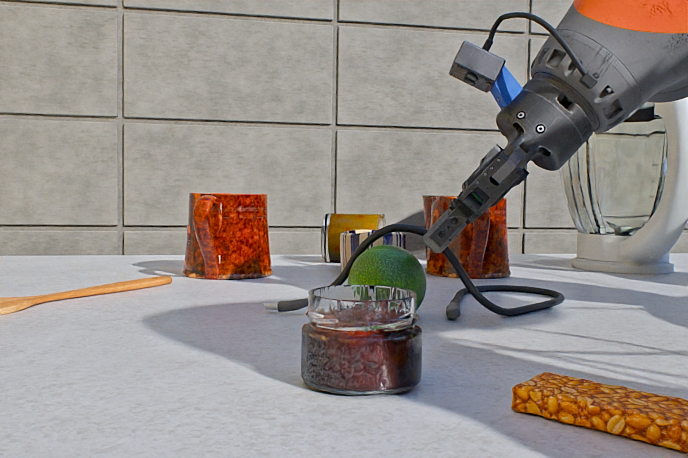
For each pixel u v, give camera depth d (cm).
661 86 60.3
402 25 135.4
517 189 141.3
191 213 90.1
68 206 124.8
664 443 31.9
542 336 56.5
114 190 126.2
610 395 35.4
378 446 31.7
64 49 123.2
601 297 78.2
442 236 60.8
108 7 124.8
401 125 135.9
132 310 65.3
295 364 46.2
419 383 42.2
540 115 58.7
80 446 31.1
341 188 134.2
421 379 43.1
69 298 71.6
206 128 128.7
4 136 122.1
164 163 127.6
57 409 36.2
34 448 30.8
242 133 130.0
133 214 127.1
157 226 128.6
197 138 128.5
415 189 137.1
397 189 136.4
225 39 128.5
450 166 138.2
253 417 35.4
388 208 136.3
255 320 61.3
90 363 45.6
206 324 59.2
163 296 73.9
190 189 128.8
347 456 30.5
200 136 128.6
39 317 61.1
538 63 61.0
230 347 50.9
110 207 126.2
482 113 138.9
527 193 141.7
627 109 59.3
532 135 58.5
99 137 125.2
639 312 68.7
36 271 93.3
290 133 131.7
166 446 31.3
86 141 124.8
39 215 124.0
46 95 123.1
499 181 56.9
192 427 33.8
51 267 98.1
